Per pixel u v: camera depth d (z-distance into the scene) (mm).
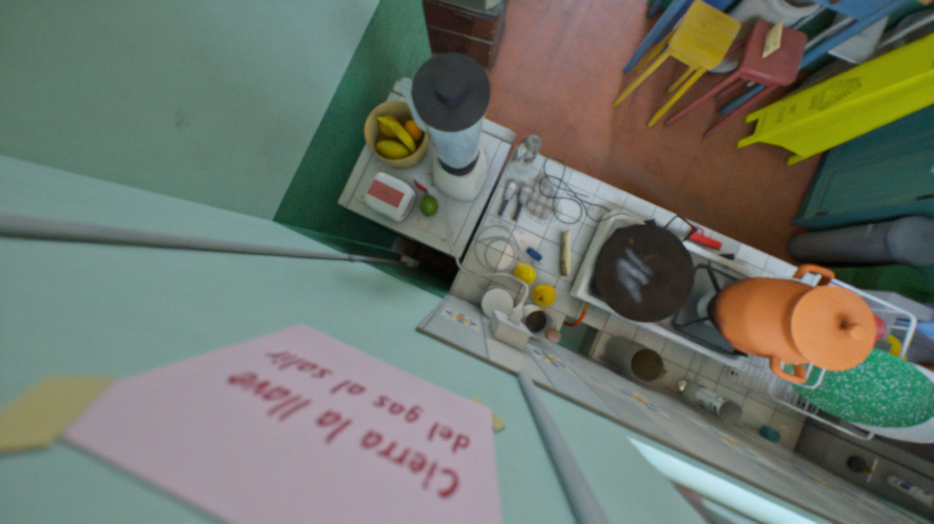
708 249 753
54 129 299
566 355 589
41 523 61
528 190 726
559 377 371
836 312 448
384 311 336
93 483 71
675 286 641
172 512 72
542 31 1655
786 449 682
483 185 752
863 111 1199
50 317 115
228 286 215
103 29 302
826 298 453
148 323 137
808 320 451
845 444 669
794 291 484
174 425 92
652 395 575
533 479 150
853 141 1455
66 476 70
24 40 261
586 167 1616
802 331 452
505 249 754
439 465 127
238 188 533
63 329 112
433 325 347
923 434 538
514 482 141
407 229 747
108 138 341
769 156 1615
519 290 750
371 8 659
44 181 259
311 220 786
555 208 757
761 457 451
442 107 385
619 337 726
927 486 664
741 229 1596
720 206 1603
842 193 1400
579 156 1619
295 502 86
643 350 691
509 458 159
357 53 676
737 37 1410
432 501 107
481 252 754
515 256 753
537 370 357
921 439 536
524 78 1642
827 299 452
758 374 736
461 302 675
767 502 280
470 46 1524
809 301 455
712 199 1605
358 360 189
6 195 200
